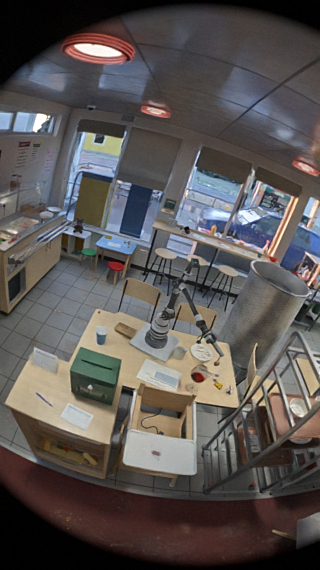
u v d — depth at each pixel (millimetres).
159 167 3524
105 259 4275
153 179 3626
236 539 1146
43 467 1222
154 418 1522
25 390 979
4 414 1409
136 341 1838
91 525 975
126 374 1557
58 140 3088
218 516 1339
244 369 2587
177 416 2148
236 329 2498
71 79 1189
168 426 1502
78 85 1391
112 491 1308
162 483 1516
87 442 1287
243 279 4543
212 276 4501
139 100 1834
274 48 441
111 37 512
